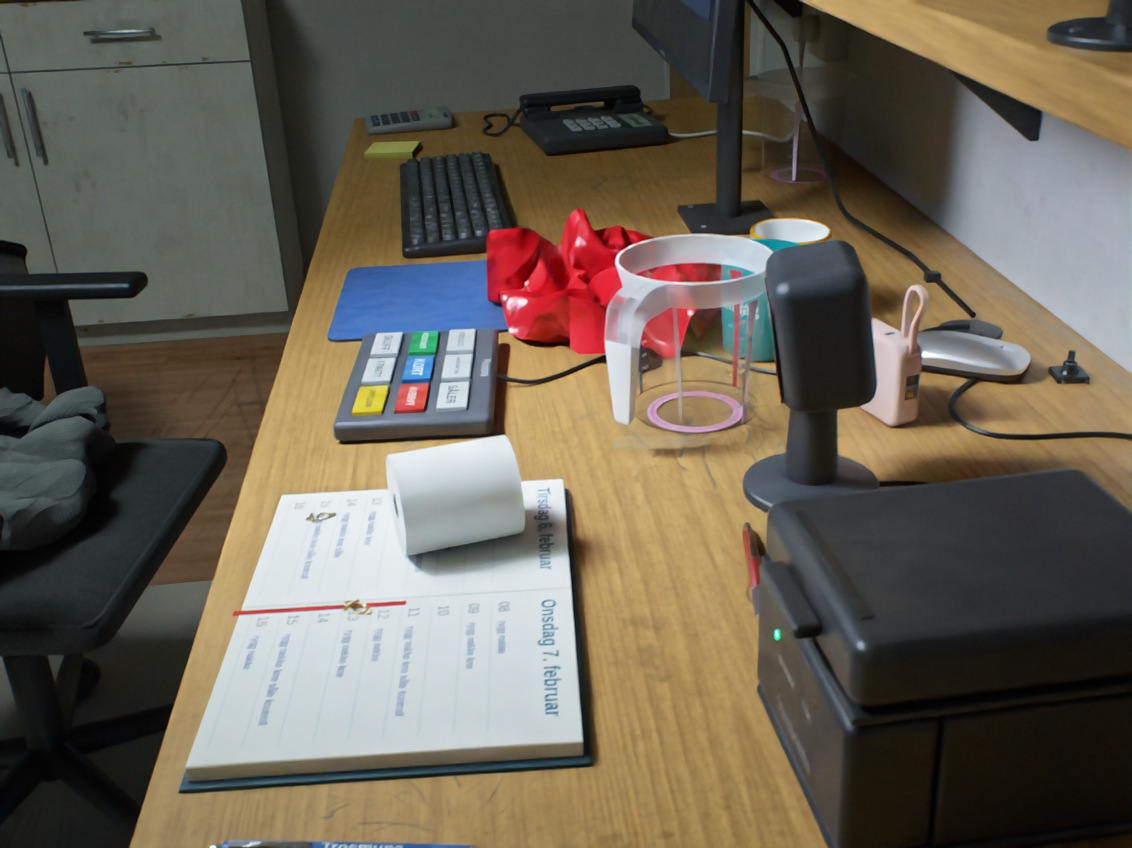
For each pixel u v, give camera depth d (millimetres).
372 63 3428
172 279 3229
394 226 1614
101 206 3134
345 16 3370
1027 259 1290
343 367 1188
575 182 1778
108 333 3341
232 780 665
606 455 997
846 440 1004
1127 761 582
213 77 3028
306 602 798
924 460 967
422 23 3396
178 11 2958
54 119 3036
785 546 627
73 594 1361
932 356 1104
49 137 3052
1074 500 641
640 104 2054
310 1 3346
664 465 977
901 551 603
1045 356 1140
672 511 911
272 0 3336
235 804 653
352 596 802
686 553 858
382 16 3379
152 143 3080
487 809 641
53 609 1340
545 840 620
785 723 652
